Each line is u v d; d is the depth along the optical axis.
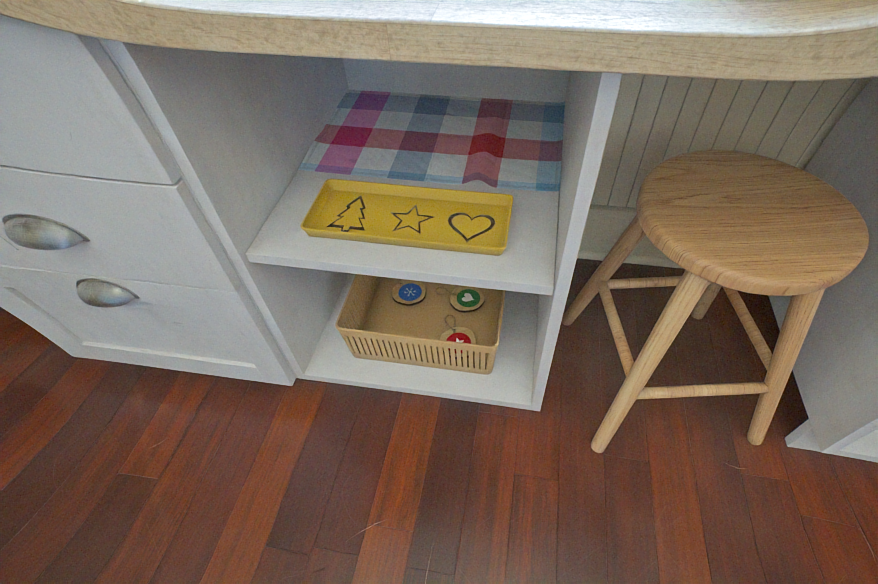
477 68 0.908
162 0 0.385
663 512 0.850
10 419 0.995
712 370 1.031
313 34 0.376
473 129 0.877
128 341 0.909
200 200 0.598
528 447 0.929
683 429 0.948
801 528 0.832
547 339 0.706
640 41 0.343
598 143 0.452
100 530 0.853
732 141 0.973
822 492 0.869
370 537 0.833
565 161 0.718
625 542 0.820
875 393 0.729
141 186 0.569
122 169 0.552
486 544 0.822
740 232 0.643
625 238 0.835
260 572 0.802
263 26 0.378
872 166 0.795
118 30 0.403
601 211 1.142
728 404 0.980
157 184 0.566
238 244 0.666
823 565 0.800
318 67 0.842
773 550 0.810
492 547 0.819
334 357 0.947
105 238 0.659
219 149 0.602
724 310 1.135
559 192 0.770
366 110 0.927
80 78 0.470
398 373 0.921
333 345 0.966
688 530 0.831
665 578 0.785
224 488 0.891
